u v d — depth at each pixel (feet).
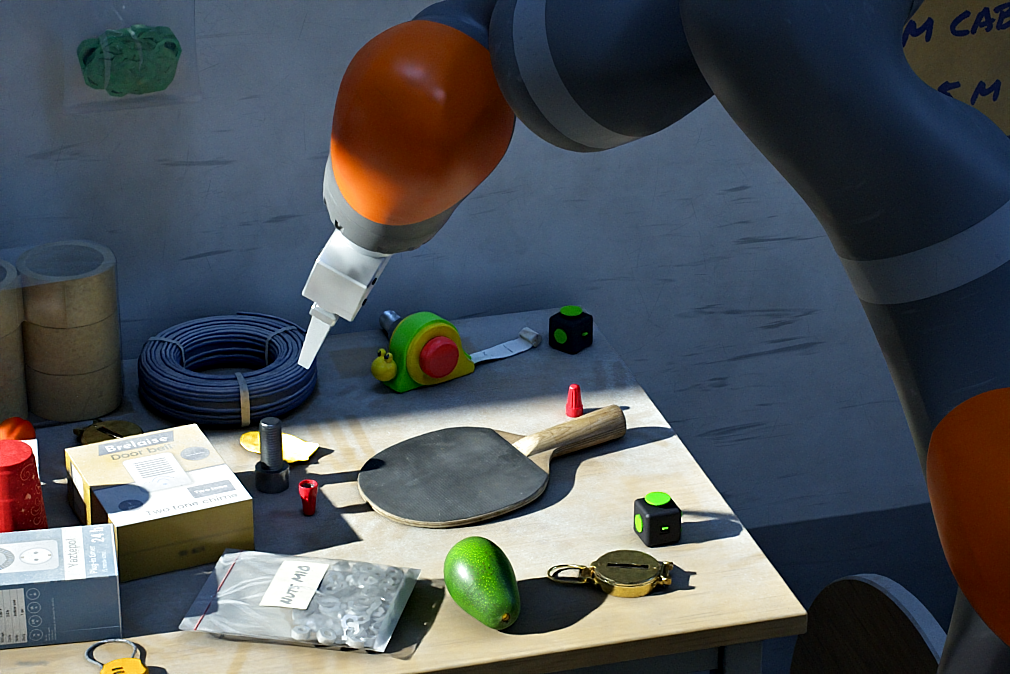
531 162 9.113
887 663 9.025
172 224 8.855
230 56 8.668
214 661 7.327
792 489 9.954
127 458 7.954
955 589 10.348
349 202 6.851
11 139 8.586
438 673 7.308
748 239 9.464
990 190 5.805
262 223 8.940
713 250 9.445
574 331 8.927
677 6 6.036
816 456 9.922
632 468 8.283
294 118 8.816
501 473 8.163
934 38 9.320
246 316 8.887
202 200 8.848
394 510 8.002
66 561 7.407
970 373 5.876
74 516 8.017
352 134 6.612
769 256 9.516
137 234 8.836
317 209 8.972
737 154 9.313
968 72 9.412
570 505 8.080
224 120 8.753
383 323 9.069
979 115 5.897
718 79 5.668
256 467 8.144
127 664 7.246
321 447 8.397
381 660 7.333
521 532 7.939
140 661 7.257
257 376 8.515
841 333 9.730
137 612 7.547
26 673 7.275
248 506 7.755
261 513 8.034
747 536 7.922
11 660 7.331
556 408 8.630
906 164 5.712
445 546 7.867
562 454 8.322
